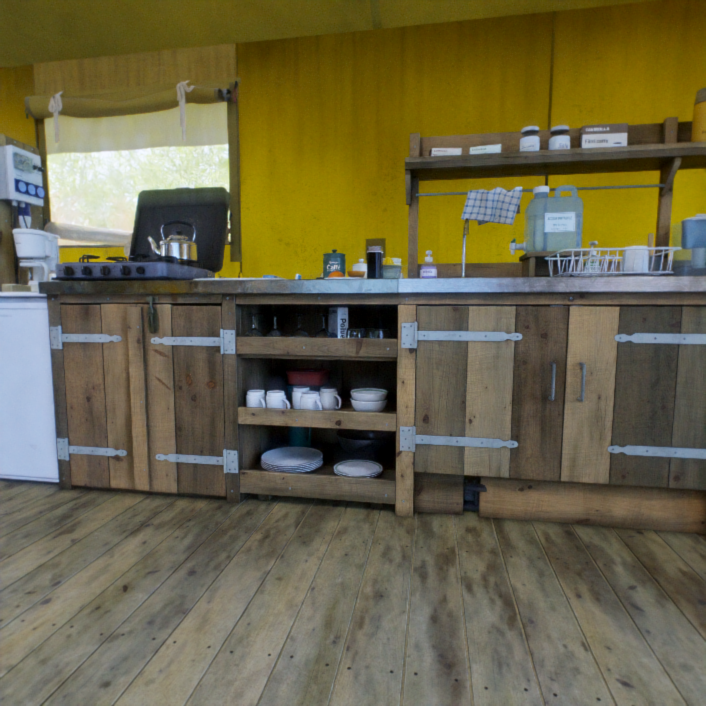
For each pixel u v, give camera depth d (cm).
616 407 154.7
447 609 118.1
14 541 152.1
